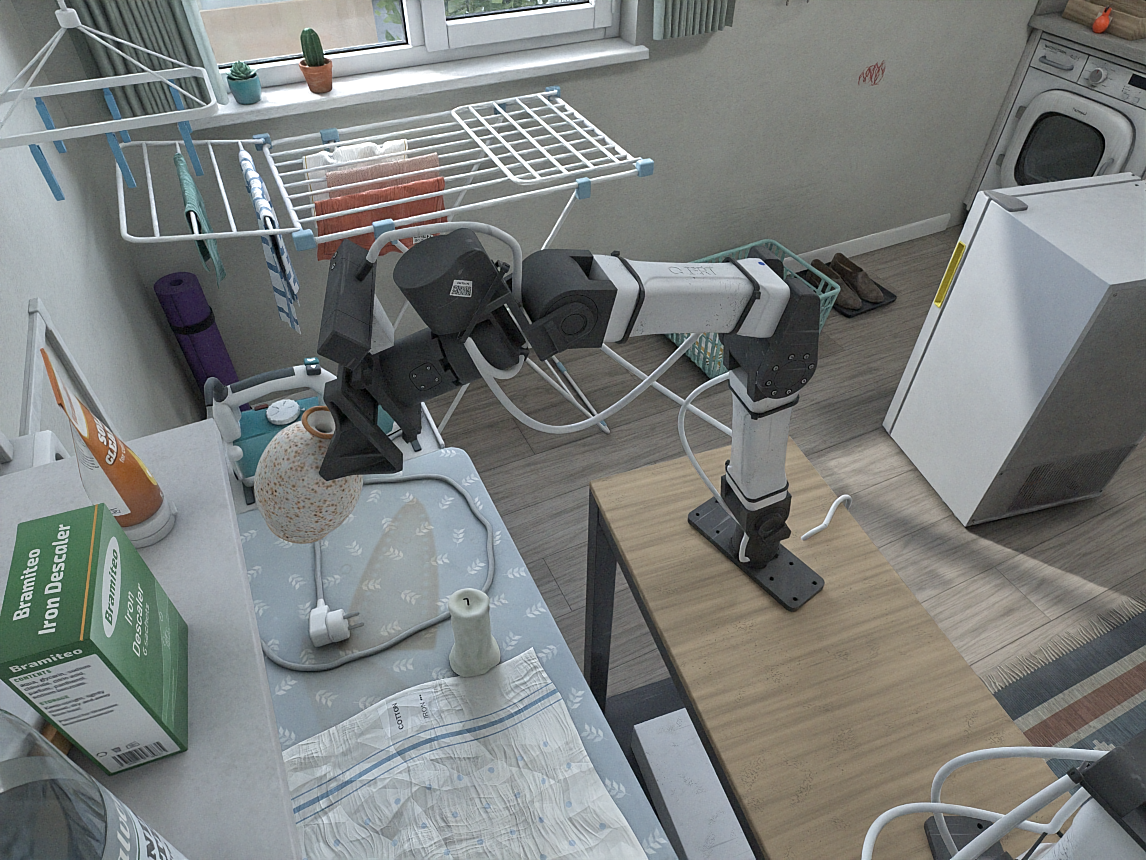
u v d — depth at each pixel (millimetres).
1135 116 2673
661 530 1056
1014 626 1957
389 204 1644
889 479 2331
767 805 790
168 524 520
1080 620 1972
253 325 2255
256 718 427
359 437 621
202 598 485
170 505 530
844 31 2525
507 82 2123
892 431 2438
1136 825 413
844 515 1079
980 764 823
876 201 3155
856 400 2601
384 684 861
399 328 2496
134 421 1416
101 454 448
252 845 379
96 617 342
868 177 3038
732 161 2671
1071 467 2098
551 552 2115
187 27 1660
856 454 2409
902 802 793
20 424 863
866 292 3027
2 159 1131
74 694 349
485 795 772
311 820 752
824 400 2599
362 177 1756
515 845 737
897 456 2405
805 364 722
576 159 2383
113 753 390
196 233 1453
